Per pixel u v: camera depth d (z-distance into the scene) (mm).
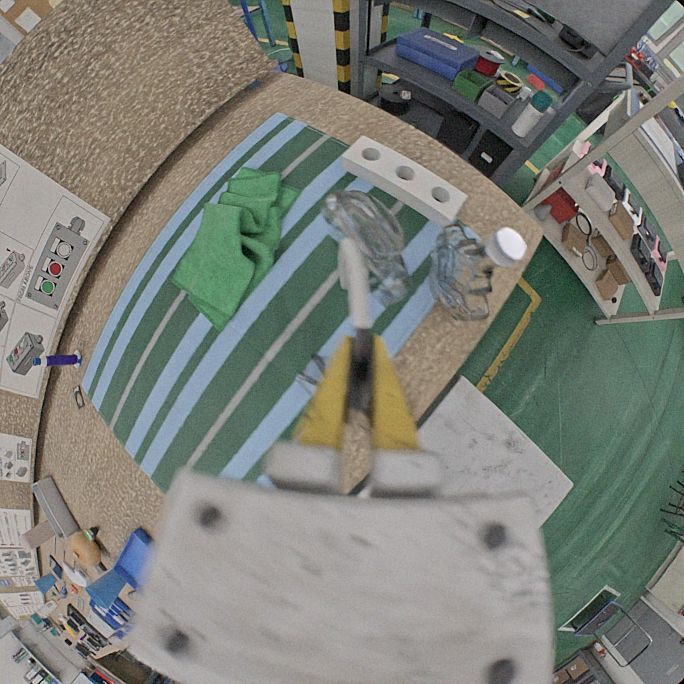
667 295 962
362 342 98
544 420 1034
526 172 1037
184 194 292
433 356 277
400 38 519
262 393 284
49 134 123
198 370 288
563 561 1002
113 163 224
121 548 300
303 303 282
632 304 995
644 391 983
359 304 96
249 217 255
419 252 277
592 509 999
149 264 293
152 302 292
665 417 957
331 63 763
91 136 173
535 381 1039
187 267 284
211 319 285
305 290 282
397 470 58
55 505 281
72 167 179
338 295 281
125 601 305
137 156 244
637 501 962
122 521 298
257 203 263
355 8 456
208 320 285
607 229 615
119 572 285
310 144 283
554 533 1015
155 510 294
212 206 257
